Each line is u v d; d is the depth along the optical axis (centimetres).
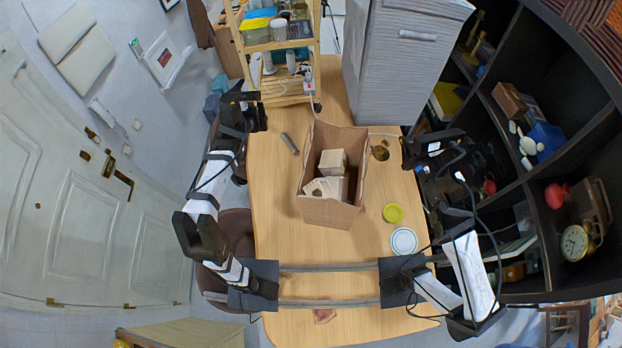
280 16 87.0
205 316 146.2
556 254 30.7
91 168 68.7
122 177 91.6
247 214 91.7
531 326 117.6
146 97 120.0
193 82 188.8
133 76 102.7
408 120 101.5
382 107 92.6
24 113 25.5
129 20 84.6
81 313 45.1
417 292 53.1
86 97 65.7
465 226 34.6
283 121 107.0
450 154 86.8
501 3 51.5
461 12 47.3
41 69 31.6
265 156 97.5
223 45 230.5
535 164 43.4
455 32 55.7
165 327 97.9
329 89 117.9
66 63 45.9
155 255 117.0
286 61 116.7
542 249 32.9
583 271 22.7
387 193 88.4
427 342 133.2
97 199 72.2
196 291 156.3
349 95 108.6
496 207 66.9
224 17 225.2
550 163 32.0
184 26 155.5
